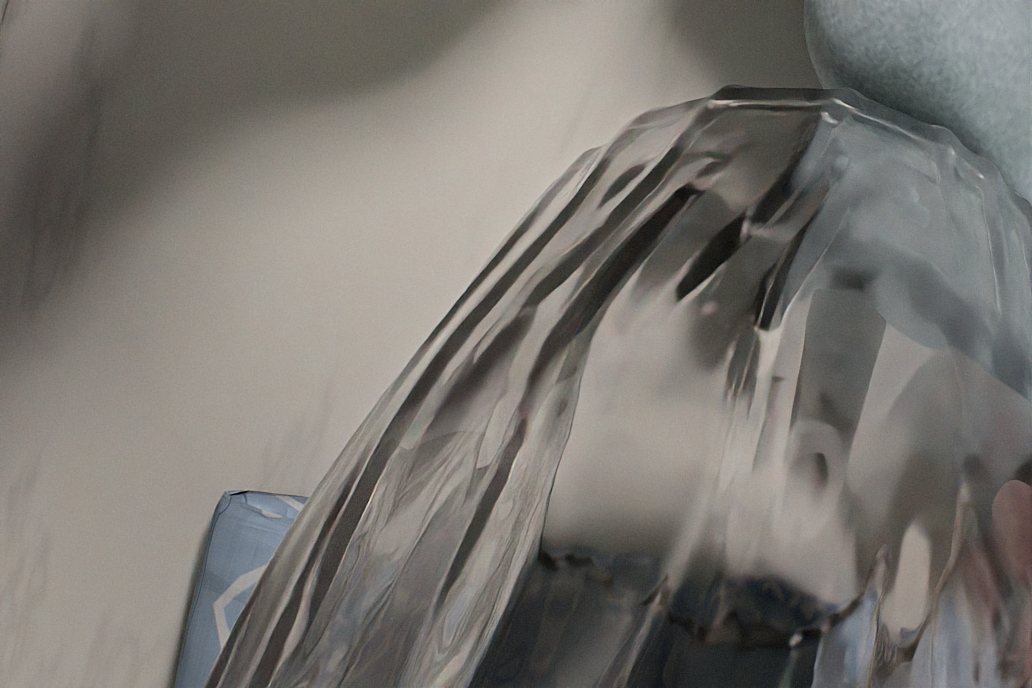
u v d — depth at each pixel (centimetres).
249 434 31.7
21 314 32.2
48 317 32.1
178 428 31.8
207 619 30.1
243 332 31.9
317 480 31.5
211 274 32.0
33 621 31.6
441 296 31.7
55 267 32.2
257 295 31.9
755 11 31.8
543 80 32.0
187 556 31.5
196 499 31.6
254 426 31.7
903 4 27.1
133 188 32.3
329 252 31.9
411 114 32.1
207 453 31.7
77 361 32.0
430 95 32.1
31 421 31.9
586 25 32.0
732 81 31.7
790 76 31.7
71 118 32.5
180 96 32.4
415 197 31.9
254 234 32.0
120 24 32.6
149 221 32.2
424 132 32.0
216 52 32.4
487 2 32.2
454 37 32.1
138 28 32.6
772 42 31.7
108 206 32.3
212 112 32.3
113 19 32.6
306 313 31.8
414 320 31.7
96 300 32.1
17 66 32.6
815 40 27.9
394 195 31.9
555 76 31.9
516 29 32.1
